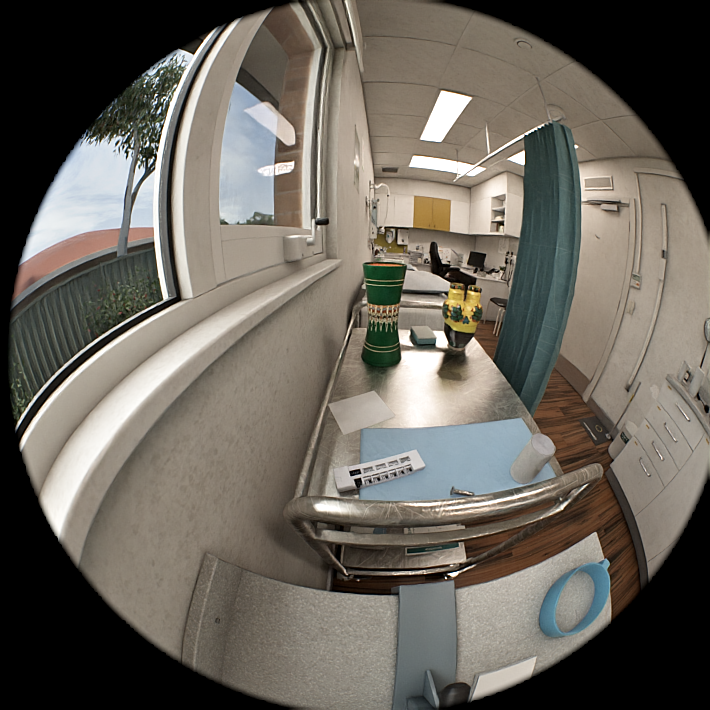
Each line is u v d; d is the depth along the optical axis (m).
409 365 0.576
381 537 0.231
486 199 2.979
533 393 1.078
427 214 3.927
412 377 0.528
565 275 0.787
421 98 0.934
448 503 0.168
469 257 4.052
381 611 0.118
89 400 0.062
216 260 0.216
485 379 0.517
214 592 0.083
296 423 0.420
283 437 0.352
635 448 0.568
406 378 0.524
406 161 2.624
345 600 0.129
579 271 1.578
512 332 1.371
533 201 0.857
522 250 1.124
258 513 0.235
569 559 0.110
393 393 0.475
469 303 0.590
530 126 0.839
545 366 0.999
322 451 0.338
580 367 1.669
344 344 0.546
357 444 0.354
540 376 1.028
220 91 0.079
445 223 3.985
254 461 0.249
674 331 0.428
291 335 0.389
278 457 0.326
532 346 1.069
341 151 0.611
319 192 0.583
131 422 0.071
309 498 0.178
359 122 0.945
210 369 0.177
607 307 1.239
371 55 0.425
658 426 0.408
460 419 0.401
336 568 0.404
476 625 0.082
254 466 0.248
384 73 0.634
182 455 0.128
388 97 0.972
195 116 0.079
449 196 3.677
